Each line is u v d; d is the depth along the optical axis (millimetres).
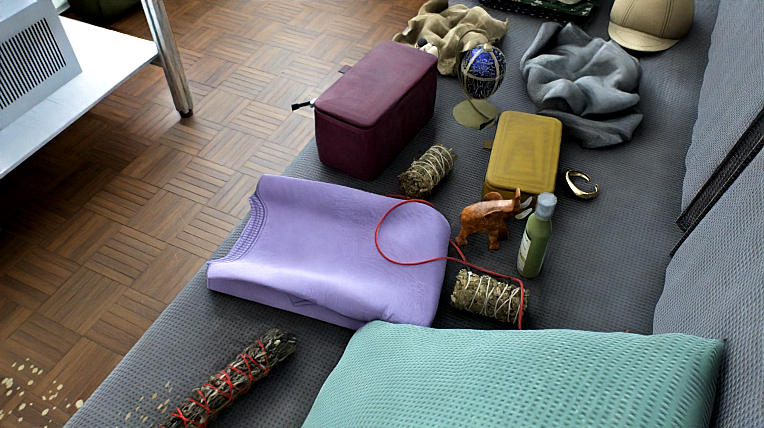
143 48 1752
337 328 837
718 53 1148
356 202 915
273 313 853
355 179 1037
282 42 2199
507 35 1351
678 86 1218
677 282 775
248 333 831
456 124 1141
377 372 650
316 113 983
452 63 1232
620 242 941
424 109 1095
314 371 793
